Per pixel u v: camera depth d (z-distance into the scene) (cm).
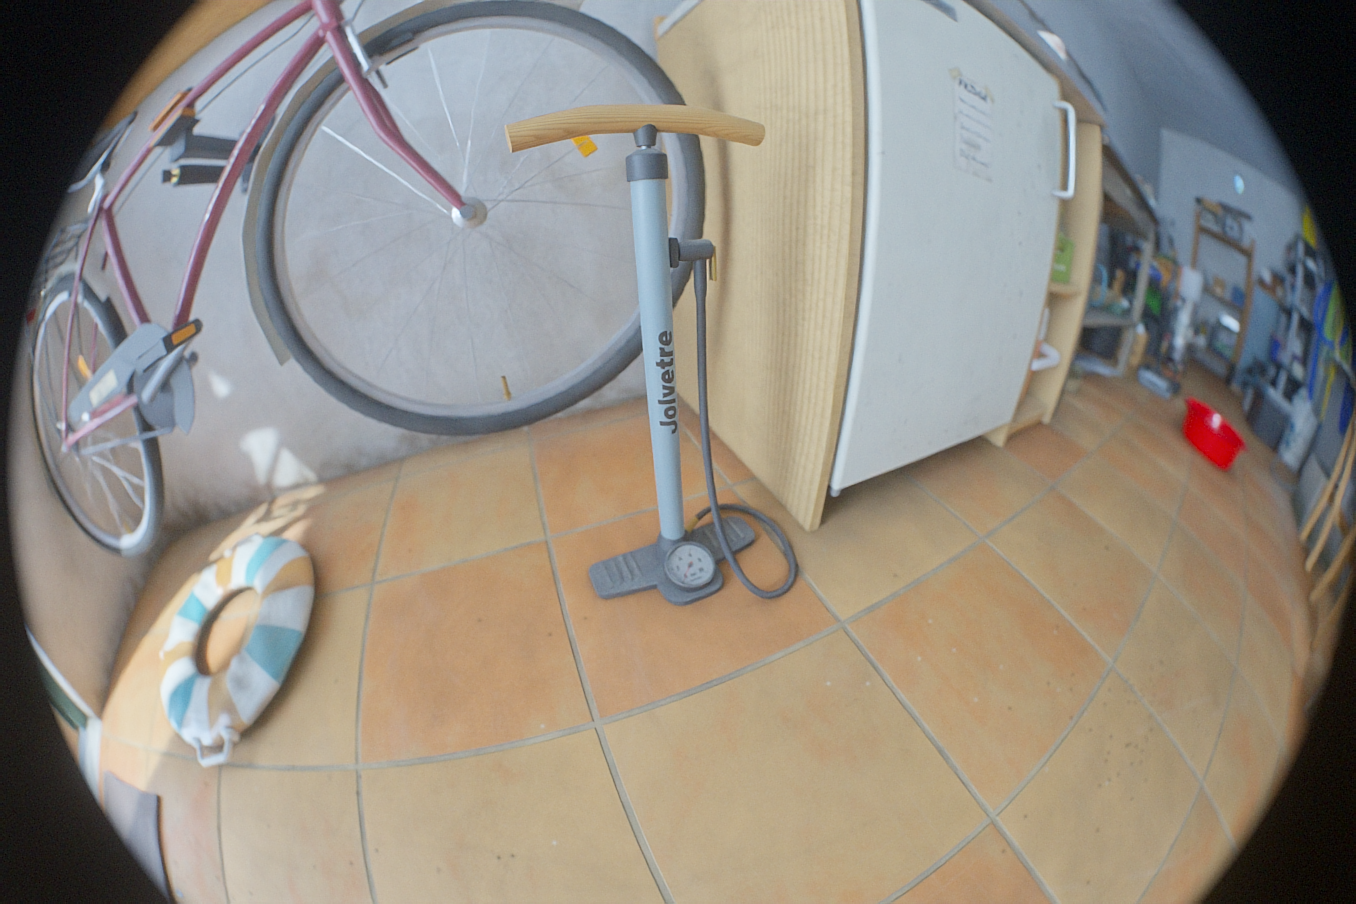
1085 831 17.6
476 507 71.2
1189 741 16.8
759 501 70.2
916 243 40.9
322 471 79.5
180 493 57.0
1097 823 17.5
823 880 24.1
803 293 48.7
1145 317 179.3
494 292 78.4
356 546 62.2
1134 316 109.4
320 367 42.2
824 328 47.2
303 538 63.2
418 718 38.1
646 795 33.2
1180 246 185.2
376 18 30.2
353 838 22.8
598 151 69.6
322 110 24.2
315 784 26.6
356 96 23.7
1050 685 35.5
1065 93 34.7
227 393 57.1
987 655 41.8
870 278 41.6
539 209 72.4
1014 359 63.1
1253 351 114.8
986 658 41.5
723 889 24.5
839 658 45.3
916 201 37.6
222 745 24.0
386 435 83.6
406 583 55.9
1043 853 18.3
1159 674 28.7
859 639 47.2
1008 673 38.9
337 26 15.3
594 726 39.9
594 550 62.2
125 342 17.4
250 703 29.4
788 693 42.3
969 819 25.5
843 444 55.0
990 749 31.6
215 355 51.4
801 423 57.7
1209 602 32.5
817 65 29.8
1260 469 57.6
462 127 55.9
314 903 12.5
